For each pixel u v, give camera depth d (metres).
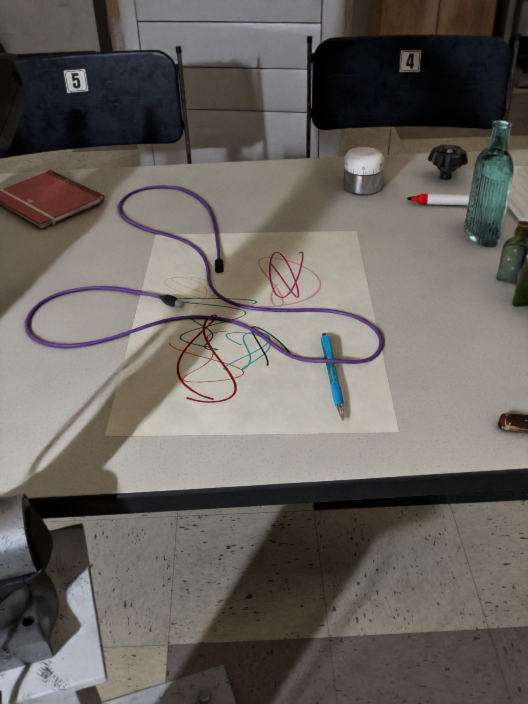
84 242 1.027
